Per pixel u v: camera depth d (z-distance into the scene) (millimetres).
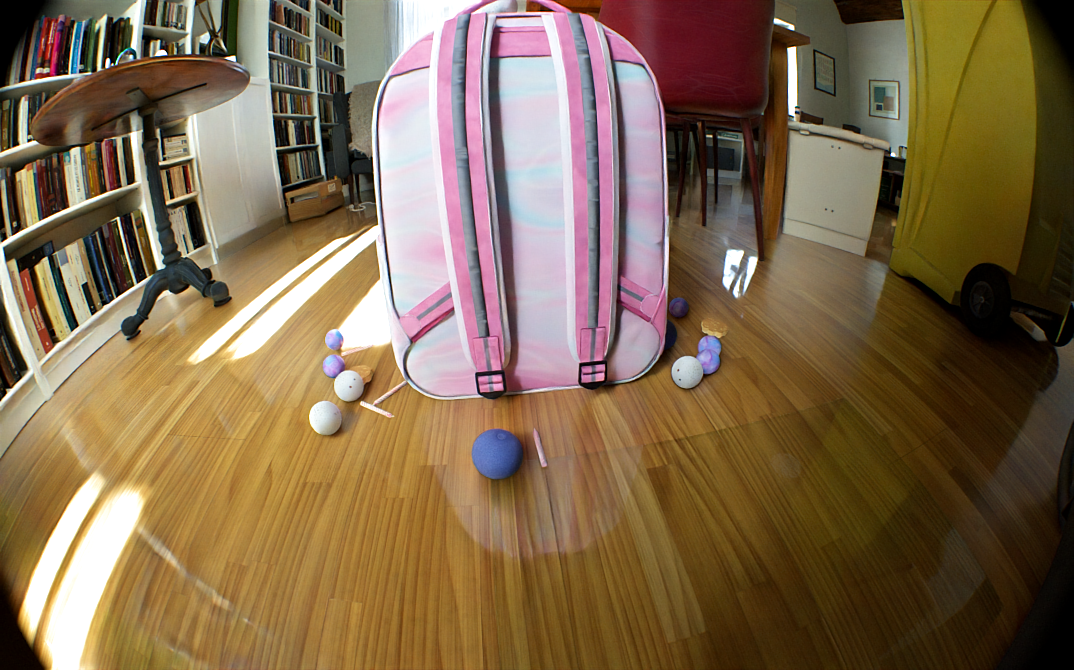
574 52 280
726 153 3330
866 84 2906
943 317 608
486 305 392
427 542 291
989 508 175
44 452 227
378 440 406
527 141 334
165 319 808
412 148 324
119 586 141
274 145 1826
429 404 466
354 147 2312
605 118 310
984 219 447
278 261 1215
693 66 663
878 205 3145
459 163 316
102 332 671
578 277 387
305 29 1904
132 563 176
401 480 355
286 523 289
